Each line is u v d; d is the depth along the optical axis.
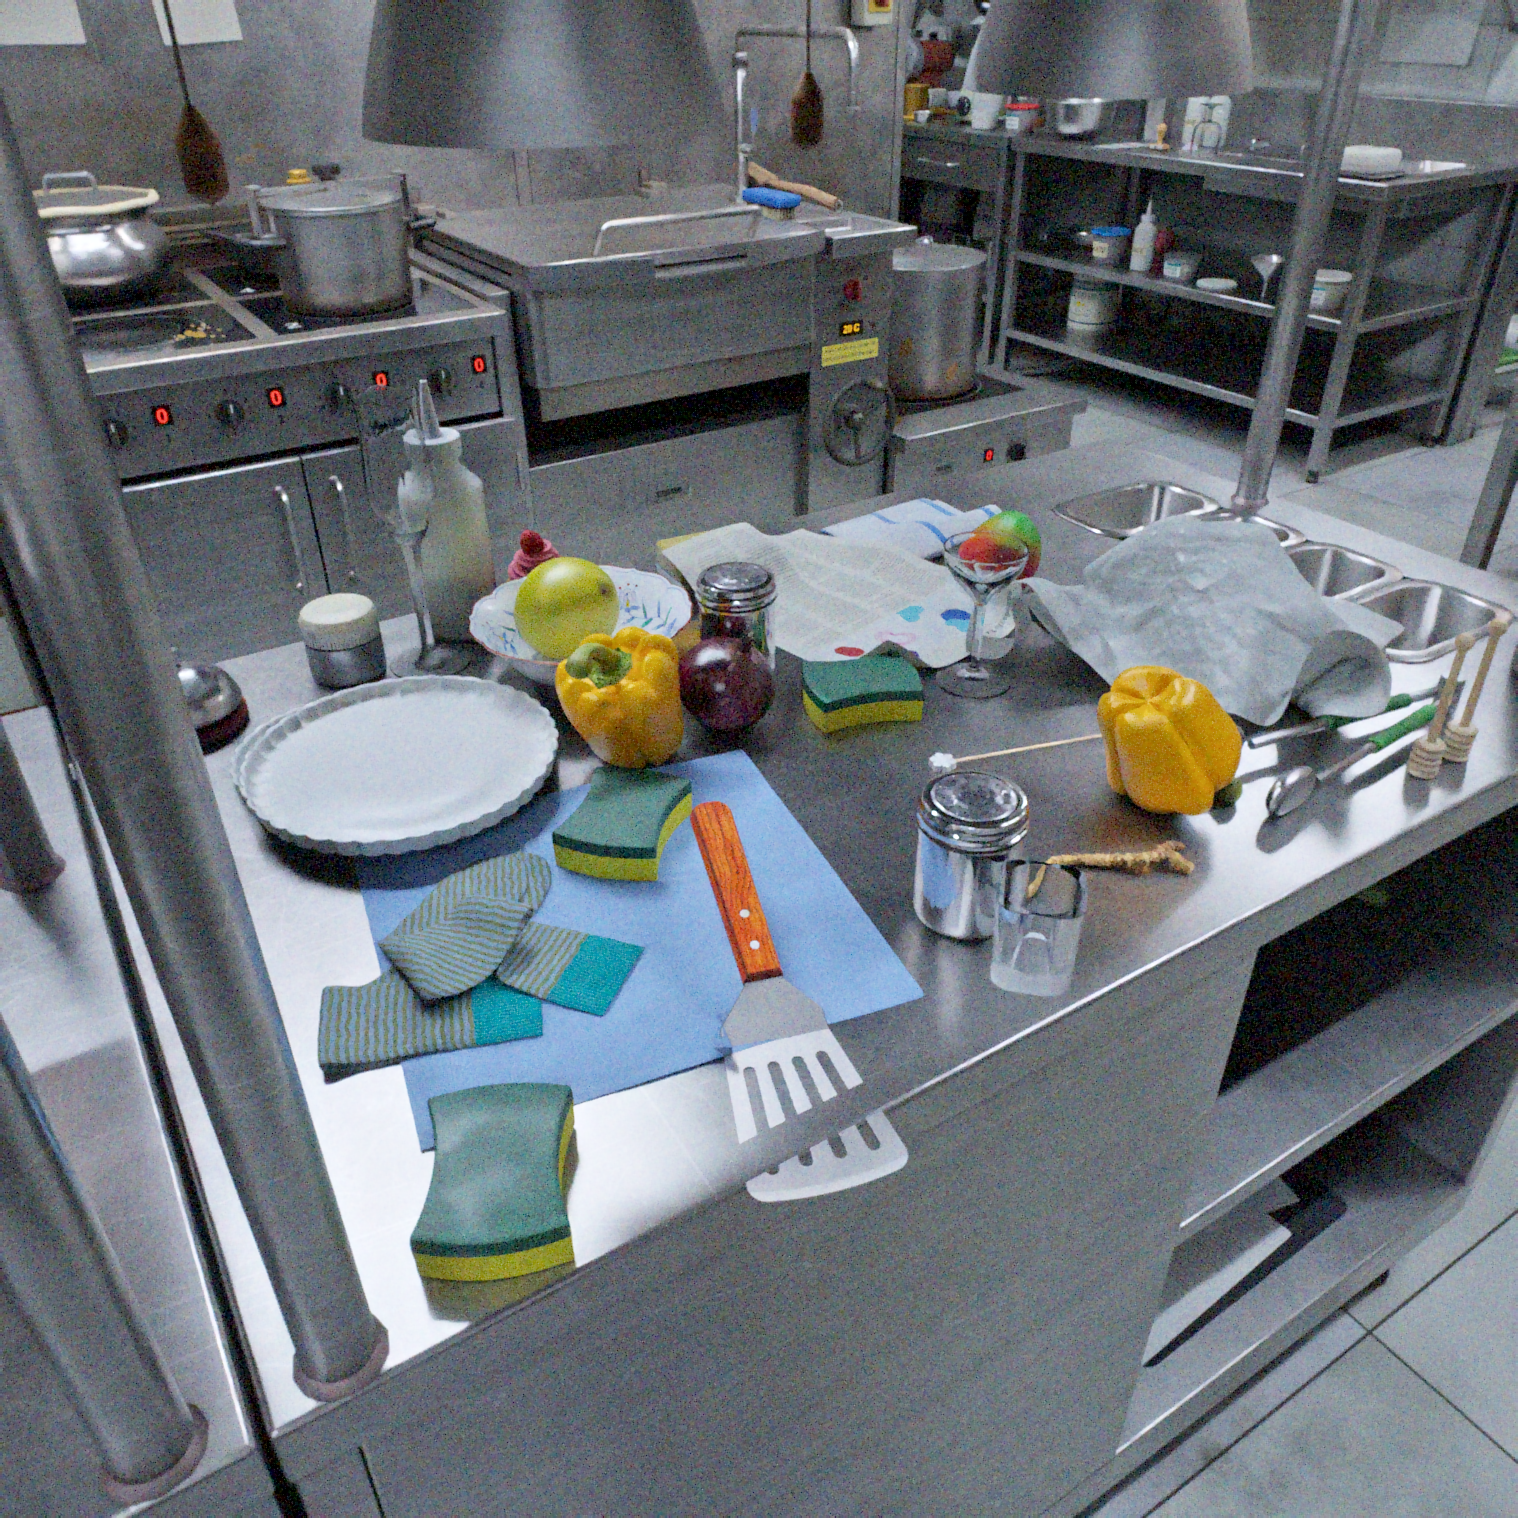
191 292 2.296
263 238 2.044
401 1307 0.531
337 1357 0.489
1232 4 0.694
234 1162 0.425
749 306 2.433
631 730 0.838
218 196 0.633
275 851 0.812
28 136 2.309
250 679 1.014
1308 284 1.194
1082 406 3.026
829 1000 0.686
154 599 0.330
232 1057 0.397
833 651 1.043
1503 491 2.119
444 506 0.998
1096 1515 1.250
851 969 0.707
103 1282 0.415
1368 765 0.885
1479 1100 1.314
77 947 0.733
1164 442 4.105
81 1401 0.432
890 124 3.283
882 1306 0.728
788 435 2.718
